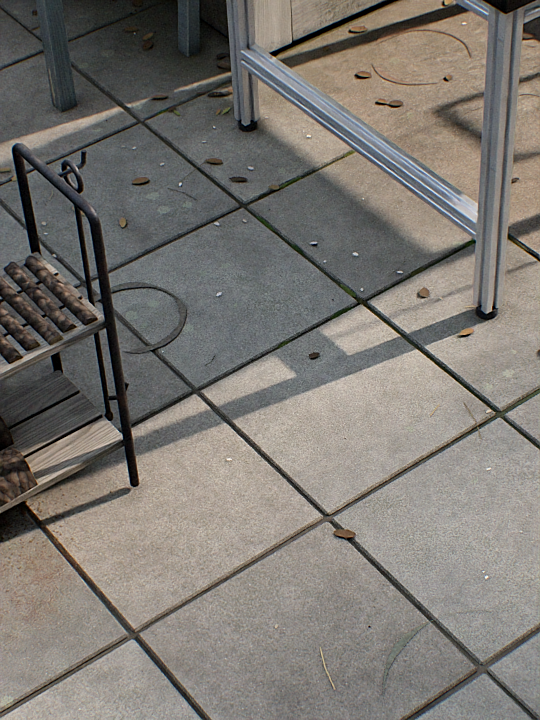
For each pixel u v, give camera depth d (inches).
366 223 133.98
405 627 103.72
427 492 112.09
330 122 131.29
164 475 114.32
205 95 148.58
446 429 116.29
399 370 120.98
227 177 139.35
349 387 119.91
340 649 102.70
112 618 105.27
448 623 103.89
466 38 153.55
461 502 111.28
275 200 136.82
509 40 107.27
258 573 107.49
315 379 120.71
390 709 99.26
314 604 105.40
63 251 133.04
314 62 151.72
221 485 113.39
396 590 105.92
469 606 104.79
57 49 143.21
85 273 105.70
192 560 108.59
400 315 125.49
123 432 109.42
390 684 100.60
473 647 102.44
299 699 100.10
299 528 110.20
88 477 114.51
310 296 127.57
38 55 154.75
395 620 104.16
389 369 121.11
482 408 117.66
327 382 120.41
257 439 116.47
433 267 129.46
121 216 136.06
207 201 137.01
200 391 120.48
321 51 153.03
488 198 116.63
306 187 137.92
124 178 139.90
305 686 100.78
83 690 101.32
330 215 134.99
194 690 100.94
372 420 117.31
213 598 106.14
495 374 120.26
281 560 108.20
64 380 114.94
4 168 141.46
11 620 105.51
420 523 110.08
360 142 128.02
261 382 120.75
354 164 139.94
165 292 128.77
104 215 136.27
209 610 105.44
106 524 111.25
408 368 121.09
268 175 139.31
